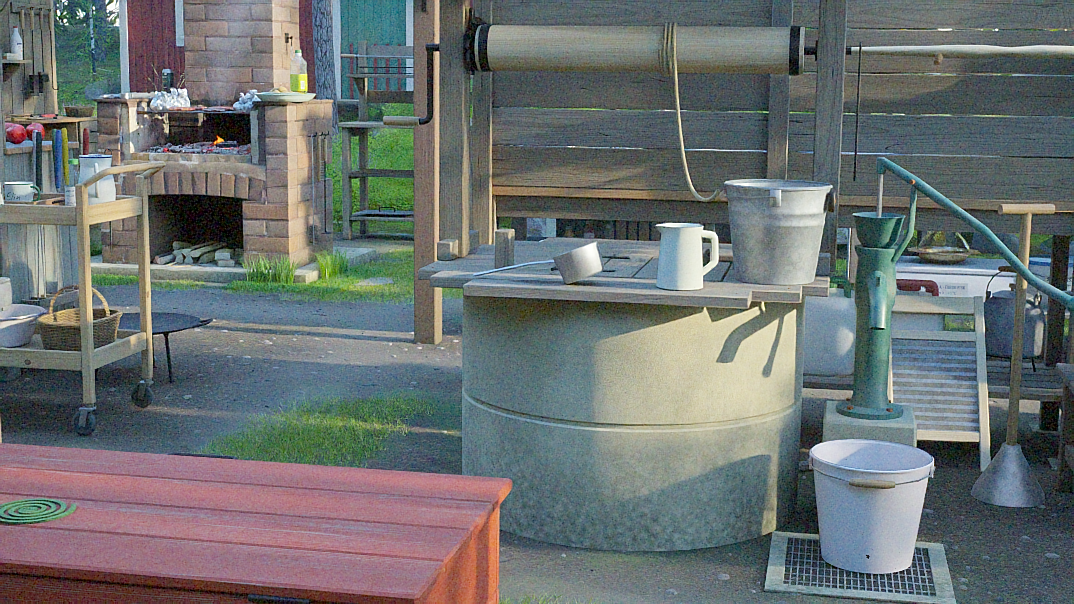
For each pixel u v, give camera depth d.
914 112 4.209
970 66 4.158
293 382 5.317
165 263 8.031
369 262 8.667
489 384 3.613
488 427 3.633
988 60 4.145
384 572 1.820
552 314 3.444
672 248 3.332
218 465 2.302
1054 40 4.101
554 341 3.451
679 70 3.706
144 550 1.893
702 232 3.378
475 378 3.678
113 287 7.544
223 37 8.261
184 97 8.104
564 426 3.471
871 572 3.318
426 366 5.630
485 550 2.152
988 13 4.126
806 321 4.483
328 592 1.763
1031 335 4.411
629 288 3.370
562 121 4.425
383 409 4.897
